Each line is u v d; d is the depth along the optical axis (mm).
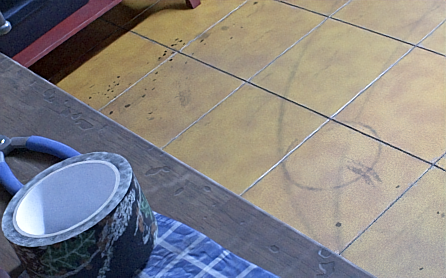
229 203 669
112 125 802
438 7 2407
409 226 1825
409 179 1931
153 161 740
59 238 600
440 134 2009
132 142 771
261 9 2705
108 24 2961
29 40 2607
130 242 623
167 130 2374
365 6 2529
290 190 2033
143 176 729
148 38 2797
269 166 2122
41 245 600
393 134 2064
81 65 2805
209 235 649
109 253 613
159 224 675
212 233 649
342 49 2399
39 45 2596
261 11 2695
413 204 1869
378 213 1884
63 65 2845
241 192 2083
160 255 648
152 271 638
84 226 601
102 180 678
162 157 741
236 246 631
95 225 600
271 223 637
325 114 2205
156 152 749
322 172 2044
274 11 2670
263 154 2164
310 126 2188
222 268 617
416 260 1748
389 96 2177
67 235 599
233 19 2712
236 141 2239
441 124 2034
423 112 2088
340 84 2280
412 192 1898
